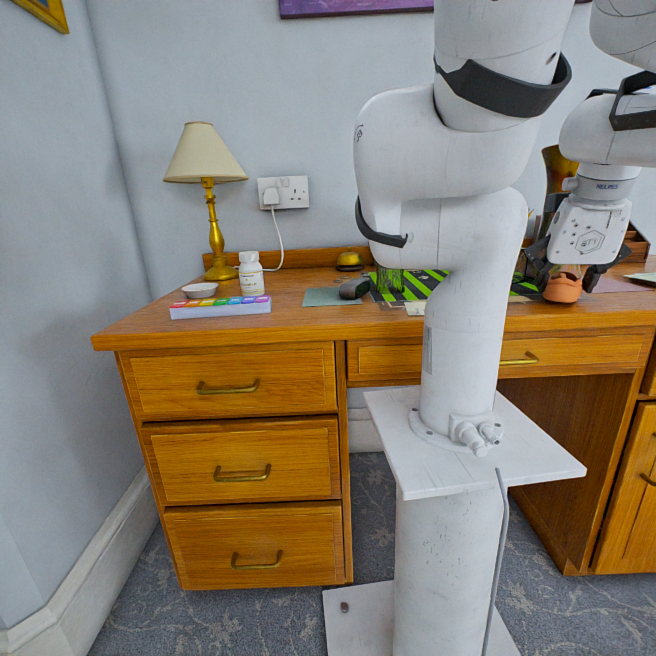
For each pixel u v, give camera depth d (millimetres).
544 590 845
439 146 277
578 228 538
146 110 974
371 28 914
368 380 637
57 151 776
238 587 795
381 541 988
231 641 776
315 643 765
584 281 624
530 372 614
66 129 806
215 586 794
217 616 825
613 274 811
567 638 752
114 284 958
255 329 566
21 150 684
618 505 719
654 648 728
